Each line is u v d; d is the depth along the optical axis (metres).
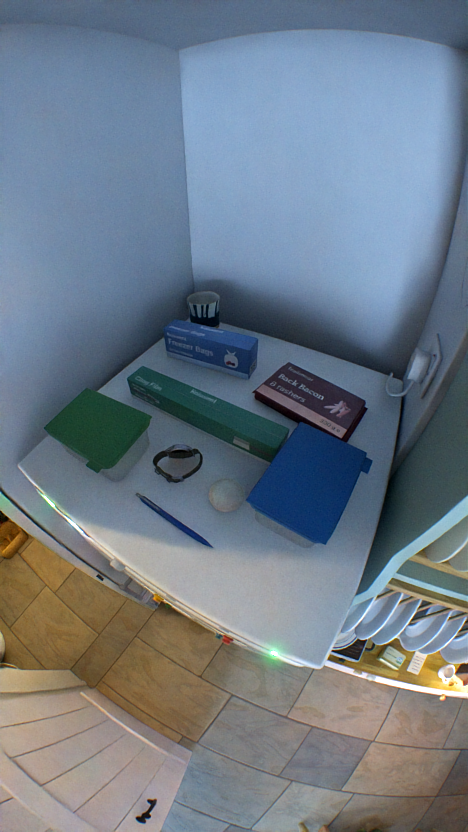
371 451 0.477
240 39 0.324
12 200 0.333
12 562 1.779
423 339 0.551
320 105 0.385
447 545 0.236
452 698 0.862
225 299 0.849
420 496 0.309
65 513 0.412
